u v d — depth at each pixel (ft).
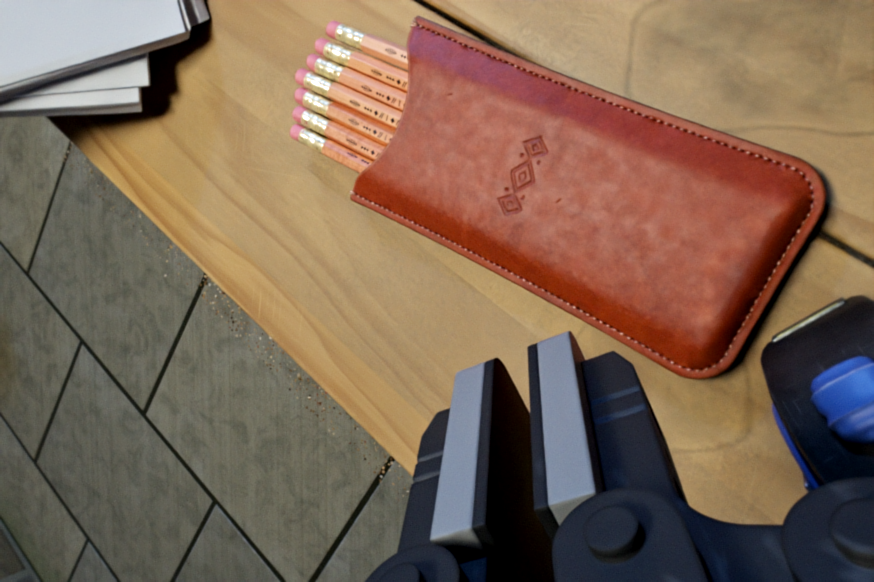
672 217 0.637
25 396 6.022
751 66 0.631
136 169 1.118
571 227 0.689
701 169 0.623
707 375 0.644
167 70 1.062
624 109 0.670
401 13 0.828
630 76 0.689
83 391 5.548
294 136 0.891
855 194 0.594
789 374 0.492
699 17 0.652
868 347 0.454
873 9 0.579
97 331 5.387
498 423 0.278
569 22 0.719
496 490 0.240
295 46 0.921
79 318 5.506
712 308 0.621
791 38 0.612
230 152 1.000
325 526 4.240
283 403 4.363
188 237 1.061
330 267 0.913
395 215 0.822
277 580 4.495
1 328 6.166
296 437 4.321
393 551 3.969
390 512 3.963
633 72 0.687
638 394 0.259
